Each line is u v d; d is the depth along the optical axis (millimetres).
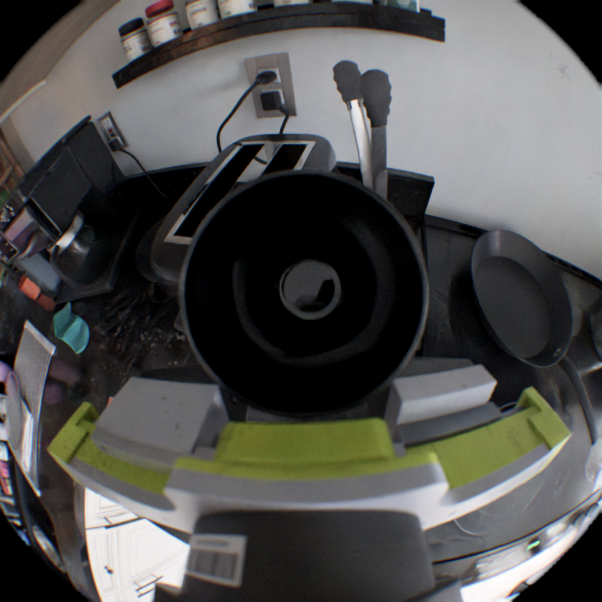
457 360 81
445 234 404
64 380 345
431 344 315
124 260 477
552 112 126
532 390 61
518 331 294
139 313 401
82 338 383
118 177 422
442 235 403
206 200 244
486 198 341
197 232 68
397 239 72
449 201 384
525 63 90
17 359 378
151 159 450
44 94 178
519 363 274
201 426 57
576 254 306
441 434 58
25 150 348
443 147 296
